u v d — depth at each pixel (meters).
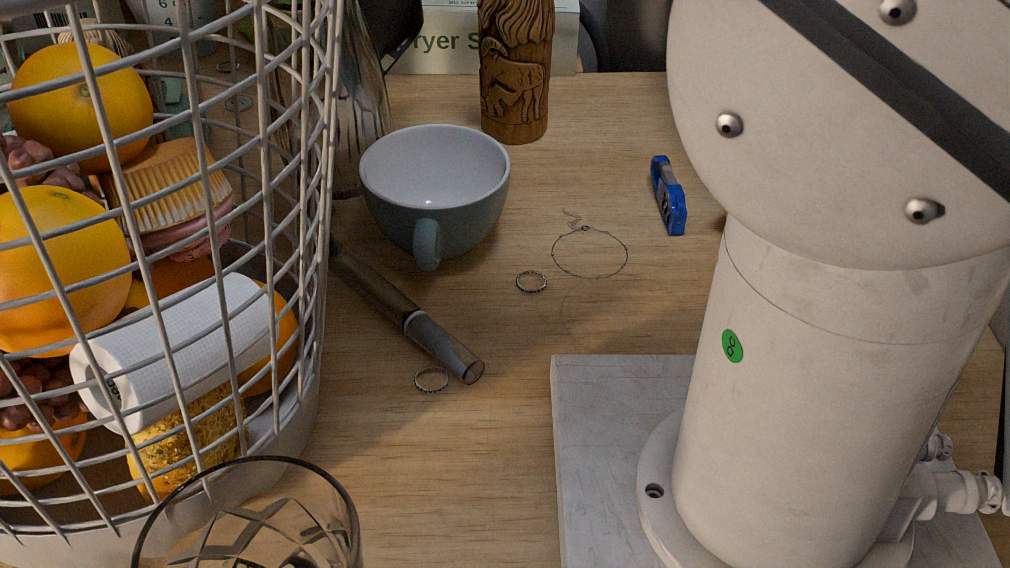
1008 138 0.156
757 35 0.171
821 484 0.334
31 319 0.334
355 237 0.596
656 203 0.629
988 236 0.175
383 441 0.469
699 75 0.185
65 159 0.243
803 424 0.316
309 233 0.372
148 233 0.443
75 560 0.397
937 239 0.178
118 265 0.353
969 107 0.155
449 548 0.423
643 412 0.462
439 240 0.543
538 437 0.473
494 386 0.499
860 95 0.163
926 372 0.294
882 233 0.181
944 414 0.488
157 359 0.319
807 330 0.291
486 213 0.544
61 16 0.748
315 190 0.436
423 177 0.609
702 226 0.610
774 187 0.185
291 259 0.360
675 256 0.586
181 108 0.699
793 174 0.180
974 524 0.414
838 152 0.172
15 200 0.240
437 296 0.554
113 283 0.351
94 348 0.348
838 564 0.374
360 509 0.438
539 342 0.525
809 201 0.183
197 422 0.360
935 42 0.151
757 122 0.179
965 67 0.151
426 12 0.724
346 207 0.621
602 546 0.403
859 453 0.320
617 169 0.660
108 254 0.348
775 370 0.309
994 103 0.153
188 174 0.444
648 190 0.641
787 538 0.359
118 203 0.443
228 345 0.340
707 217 0.618
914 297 0.270
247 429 0.439
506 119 0.667
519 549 0.423
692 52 0.185
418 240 0.520
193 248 0.459
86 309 0.344
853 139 0.169
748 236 0.298
